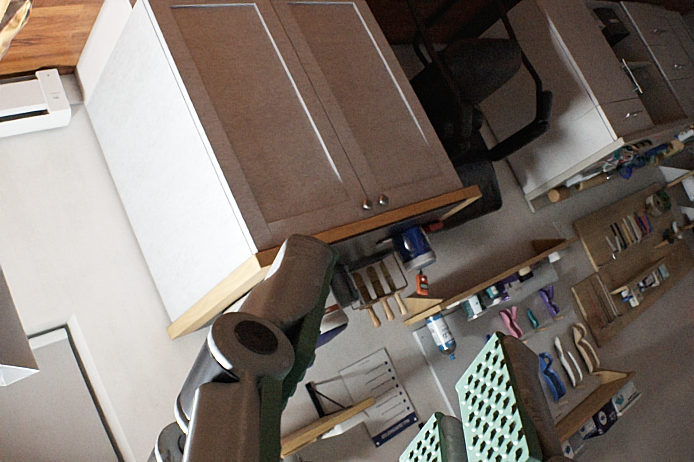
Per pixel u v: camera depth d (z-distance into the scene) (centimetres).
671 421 321.2
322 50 189.3
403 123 196.7
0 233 173.4
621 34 350.5
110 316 183.2
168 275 185.5
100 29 182.2
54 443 168.8
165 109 164.6
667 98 343.4
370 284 241.4
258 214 154.1
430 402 236.0
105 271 187.4
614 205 361.8
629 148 277.6
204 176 158.3
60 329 181.5
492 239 290.4
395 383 230.1
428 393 237.1
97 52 186.8
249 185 156.6
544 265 290.3
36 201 182.9
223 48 168.4
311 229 161.1
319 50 188.6
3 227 174.5
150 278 194.6
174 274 182.5
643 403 311.7
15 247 174.6
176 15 163.8
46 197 185.1
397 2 262.5
